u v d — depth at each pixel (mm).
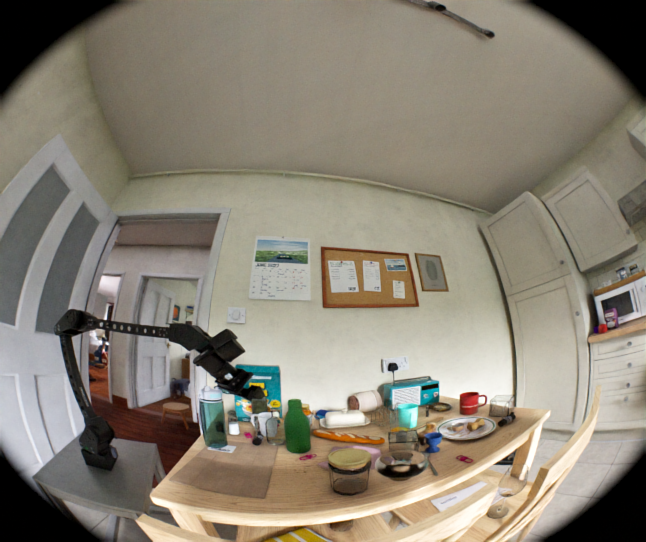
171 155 1115
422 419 616
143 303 2163
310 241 1215
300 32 394
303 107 908
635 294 325
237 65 561
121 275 2103
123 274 2112
